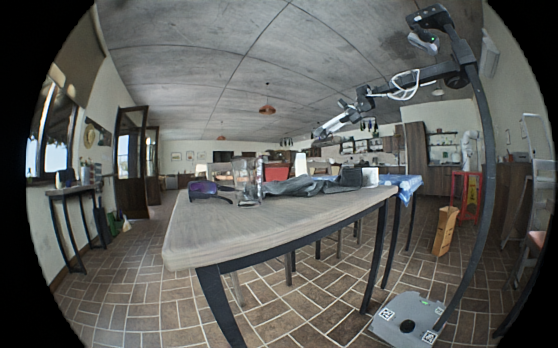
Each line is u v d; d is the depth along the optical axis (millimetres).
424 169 3180
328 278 1012
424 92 2659
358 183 533
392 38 1355
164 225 1991
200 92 2976
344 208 303
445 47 1003
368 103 576
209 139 8194
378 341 395
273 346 456
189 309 610
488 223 191
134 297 497
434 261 867
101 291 331
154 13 576
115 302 346
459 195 2374
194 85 2611
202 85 2696
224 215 263
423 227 1582
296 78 2901
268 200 399
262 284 970
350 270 1075
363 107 593
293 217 250
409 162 3523
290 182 559
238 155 9559
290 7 1088
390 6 785
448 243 903
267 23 1351
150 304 516
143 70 1497
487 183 205
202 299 730
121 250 968
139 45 930
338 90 3403
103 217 961
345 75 2687
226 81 2747
